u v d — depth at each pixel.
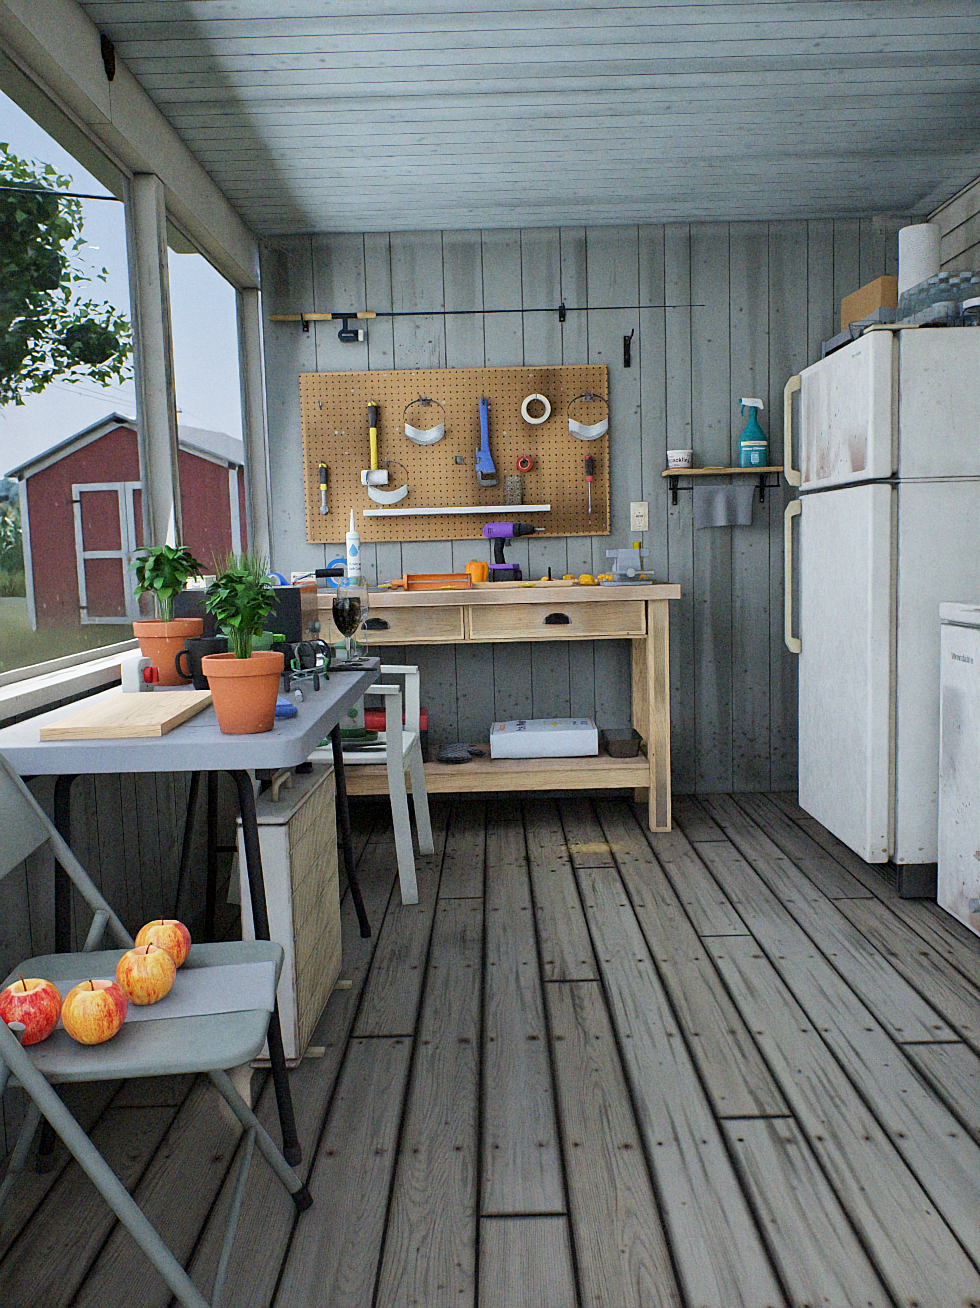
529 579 4.290
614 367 4.204
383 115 3.043
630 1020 2.315
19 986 1.290
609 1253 1.556
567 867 3.429
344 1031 2.302
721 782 4.368
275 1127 1.924
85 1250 1.597
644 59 2.740
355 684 2.334
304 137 3.188
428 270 4.167
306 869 2.242
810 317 4.186
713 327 4.189
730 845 3.625
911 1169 1.741
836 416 3.130
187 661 2.209
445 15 2.483
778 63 2.783
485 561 4.279
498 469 4.219
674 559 4.278
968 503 2.878
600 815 4.076
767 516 4.262
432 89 2.881
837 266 4.167
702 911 2.985
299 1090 2.054
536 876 3.345
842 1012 2.325
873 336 2.836
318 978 2.335
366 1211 1.672
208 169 3.429
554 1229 1.614
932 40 2.679
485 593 3.688
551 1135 1.872
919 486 2.874
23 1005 1.258
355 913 3.051
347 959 2.708
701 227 4.152
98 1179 1.196
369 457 4.214
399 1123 1.926
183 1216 1.672
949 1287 1.466
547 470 4.220
